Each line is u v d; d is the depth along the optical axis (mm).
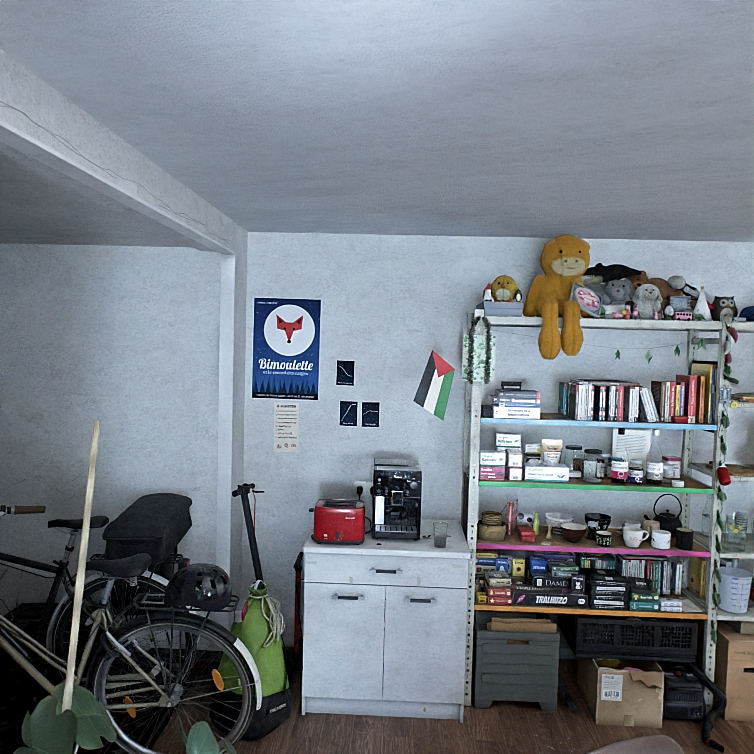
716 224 3346
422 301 3925
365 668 3261
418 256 3914
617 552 3356
